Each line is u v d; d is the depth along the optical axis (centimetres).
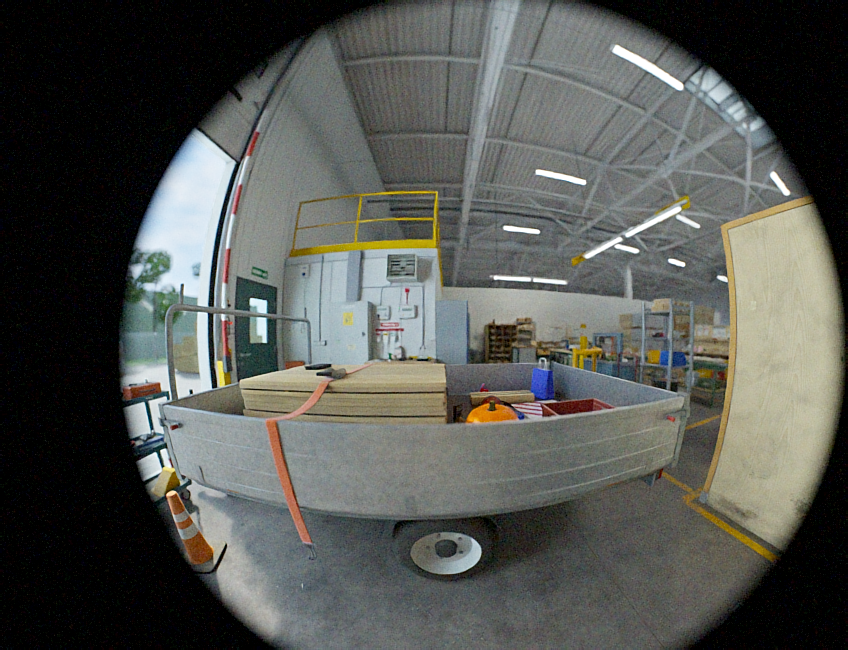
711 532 82.3
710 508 101.6
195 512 72.7
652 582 67.0
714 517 92.5
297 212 306.1
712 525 87.1
